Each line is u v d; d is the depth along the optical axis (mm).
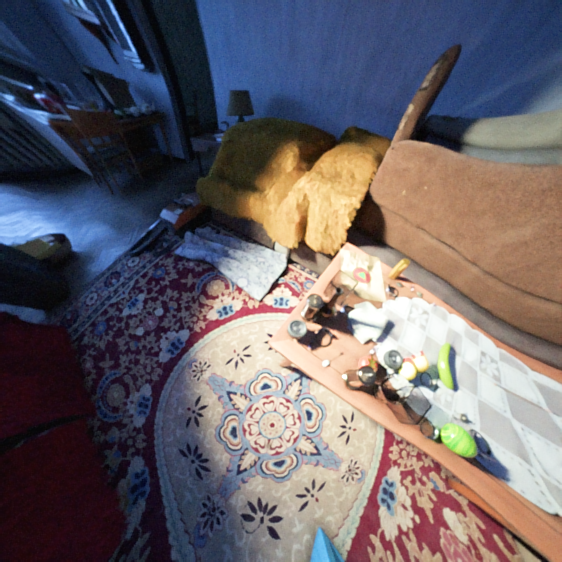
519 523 335
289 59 963
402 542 571
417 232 808
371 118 1005
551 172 464
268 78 1108
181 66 2118
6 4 1849
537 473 375
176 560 523
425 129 758
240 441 757
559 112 593
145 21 1321
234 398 869
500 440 399
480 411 432
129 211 1698
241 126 1080
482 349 546
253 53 1031
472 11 656
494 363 519
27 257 928
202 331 1052
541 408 446
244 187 1177
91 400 754
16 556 426
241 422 808
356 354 539
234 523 563
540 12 631
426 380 491
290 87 1096
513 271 593
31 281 870
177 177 2127
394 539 572
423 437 398
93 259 1309
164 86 1573
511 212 518
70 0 1505
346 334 573
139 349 953
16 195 1842
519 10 637
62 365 736
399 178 723
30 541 437
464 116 765
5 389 543
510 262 584
